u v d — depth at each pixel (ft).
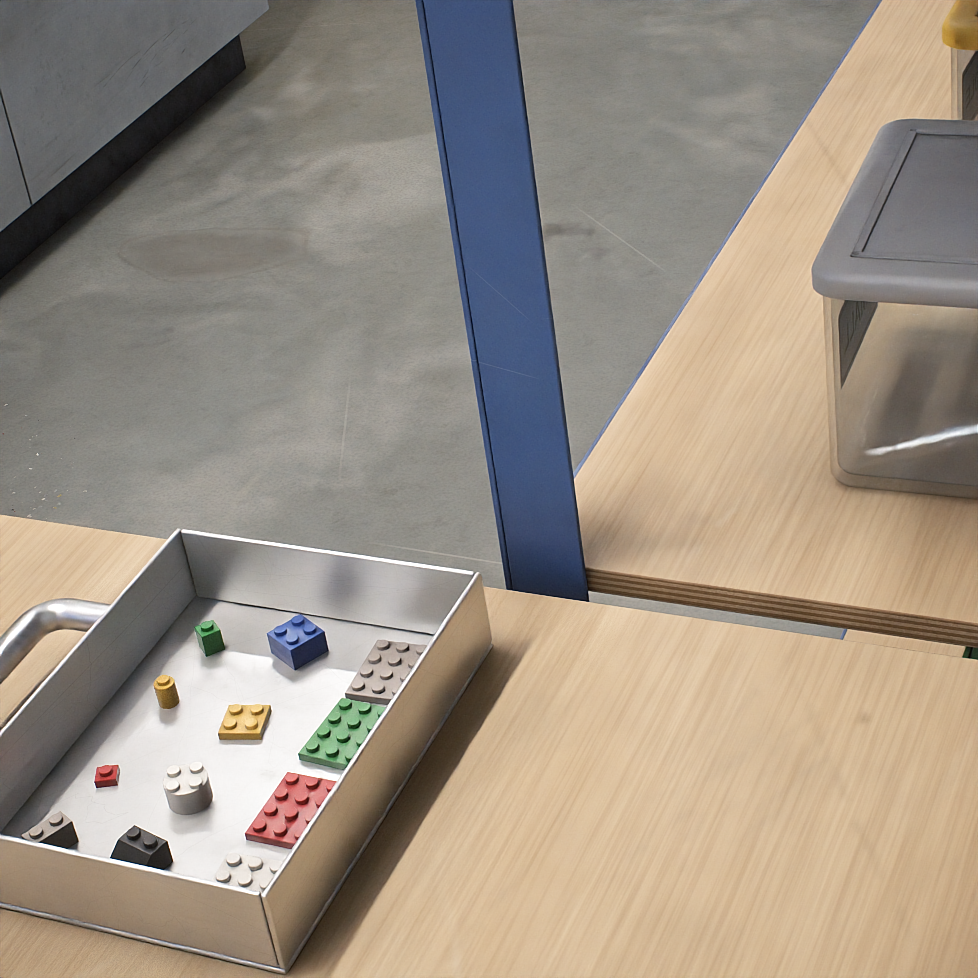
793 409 2.918
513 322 2.478
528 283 2.437
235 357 9.201
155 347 9.371
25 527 2.917
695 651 2.502
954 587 2.541
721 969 2.082
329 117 11.271
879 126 3.637
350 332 9.257
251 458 8.487
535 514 2.635
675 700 2.432
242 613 2.669
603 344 8.889
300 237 10.107
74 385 9.176
